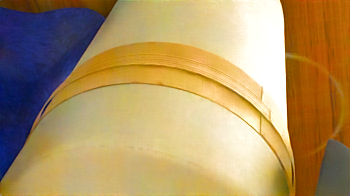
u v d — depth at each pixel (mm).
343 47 249
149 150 113
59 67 249
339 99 263
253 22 186
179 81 135
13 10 260
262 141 136
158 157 113
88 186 120
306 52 252
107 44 163
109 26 180
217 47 157
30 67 240
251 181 120
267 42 185
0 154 204
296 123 273
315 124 272
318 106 266
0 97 215
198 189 116
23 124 218
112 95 131
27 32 253
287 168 144
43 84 241
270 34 193
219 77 141
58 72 249
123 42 158
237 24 176
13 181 123
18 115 218
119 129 118
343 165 122
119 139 115
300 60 255
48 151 119
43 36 252
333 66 254
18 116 217
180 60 142
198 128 122
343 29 244
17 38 250
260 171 126
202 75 139
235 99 139
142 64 140
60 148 117
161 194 119
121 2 202
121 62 143
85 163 117
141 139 115
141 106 125
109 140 115
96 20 255
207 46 155
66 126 125
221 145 122
